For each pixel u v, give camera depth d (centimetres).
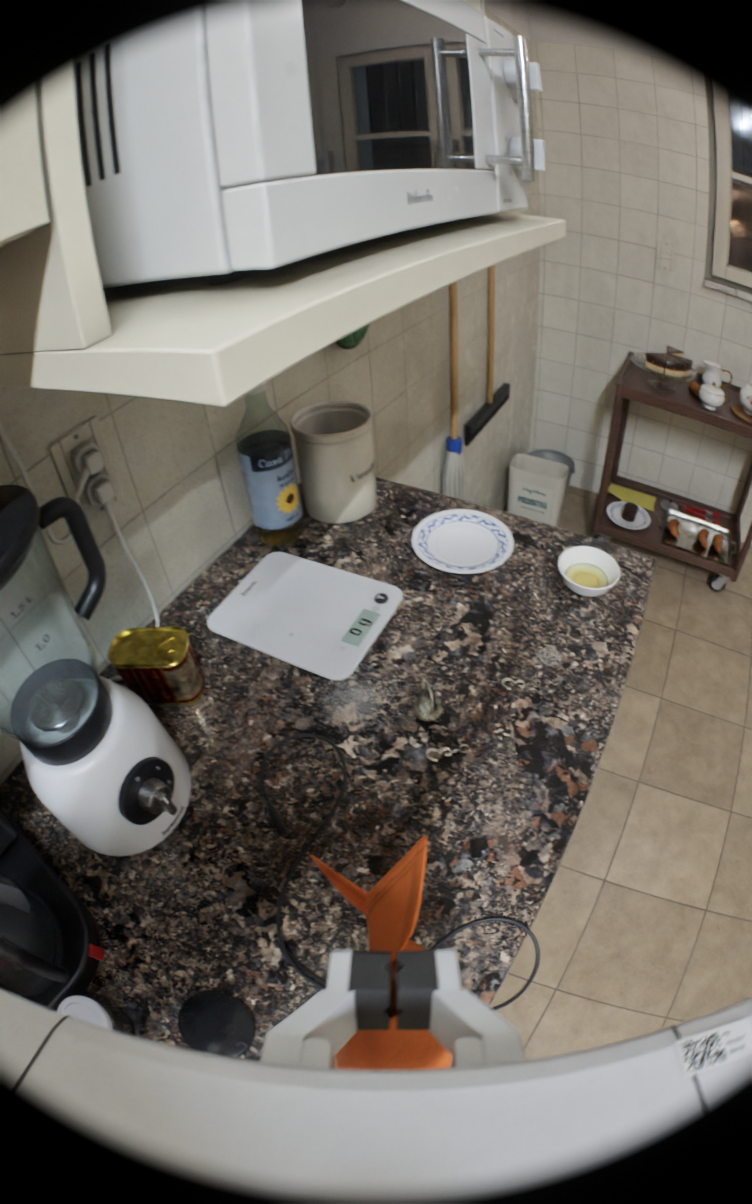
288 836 53.8
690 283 162.5
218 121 18.3
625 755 152.7
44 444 53.6
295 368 89.5
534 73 33.8
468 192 37.4
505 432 209.7
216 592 80.9
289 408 92.0
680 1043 6.5
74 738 42.4
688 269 159.1
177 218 23.4
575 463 244.5
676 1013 92.8
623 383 167.8
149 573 75.7
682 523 209.5
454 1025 9.6
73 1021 7.4
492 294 147.5
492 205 42.2
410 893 15.1
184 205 22.6
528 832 52.3
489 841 52.1
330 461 82.5
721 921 109.0
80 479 57.5
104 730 45.7
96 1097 5.5
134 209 23.9
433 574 80.8
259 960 43.9
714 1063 5.6
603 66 113.0
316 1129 5.7
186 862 51.6
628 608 73.5
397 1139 5.5
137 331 23.0
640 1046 6.9
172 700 65.6
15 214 15.4
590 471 242.9
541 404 234.4
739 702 159.9
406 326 117.1
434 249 32.8
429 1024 10.7
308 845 52.6
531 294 191.7
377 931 16.8
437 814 54.8
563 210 169.3
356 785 57.9
